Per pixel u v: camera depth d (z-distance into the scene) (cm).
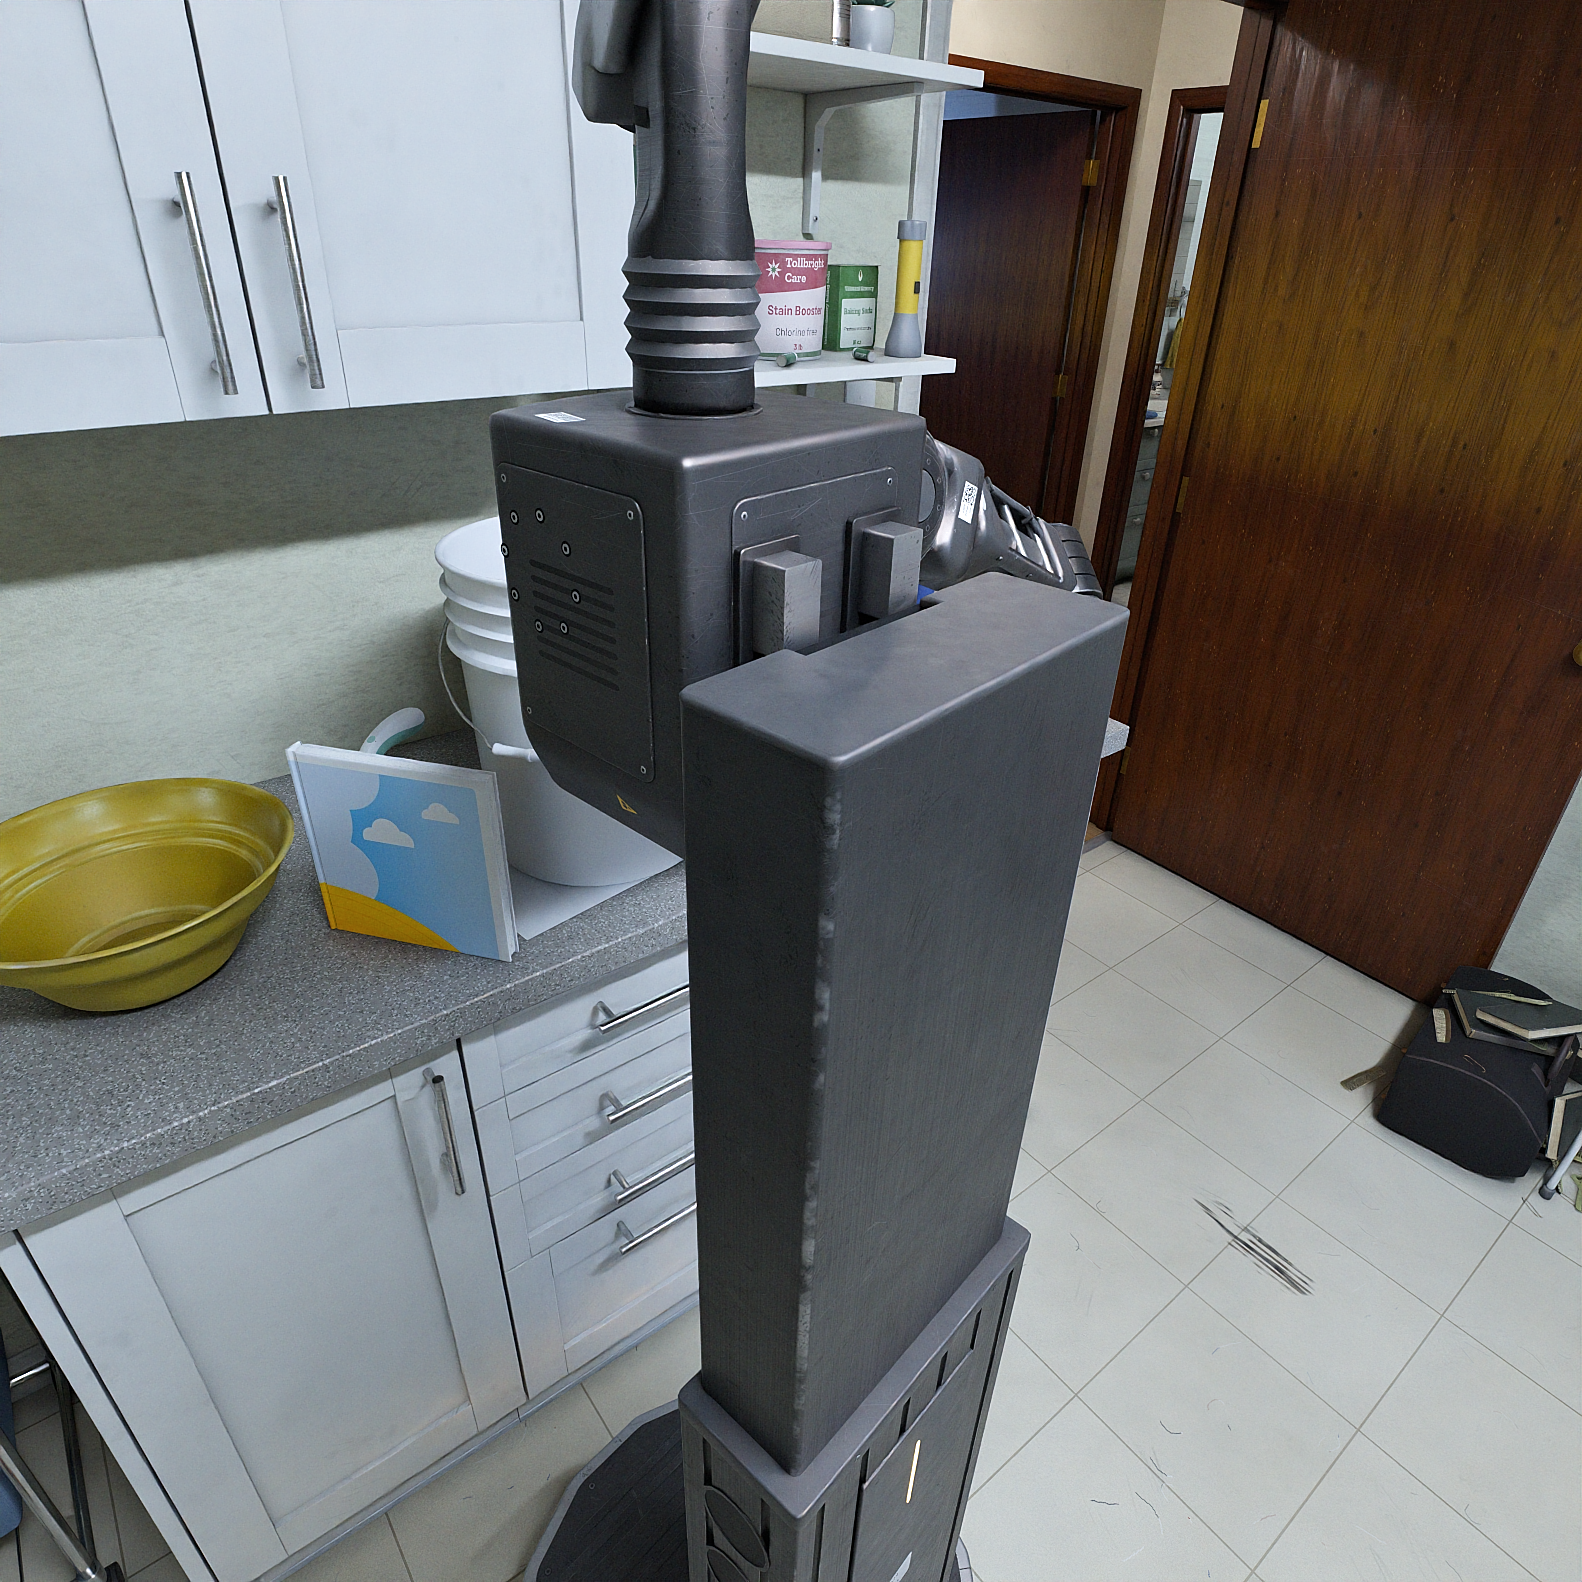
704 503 41.2
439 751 142.7
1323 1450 147.9
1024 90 341.1
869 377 139.5
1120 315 415.1
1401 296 197.8
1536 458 187.8
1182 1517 139.6
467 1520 136.8
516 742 105.6
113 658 118.4
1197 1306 168.0
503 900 99.7
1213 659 253.8
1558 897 218.8
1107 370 427.2
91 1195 80.9
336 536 128.7
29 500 107.3
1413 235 193.1
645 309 45.6
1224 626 248.8
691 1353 158.7
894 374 142.1
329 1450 117.4
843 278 146.9
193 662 124.1
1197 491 244.3
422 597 139.0
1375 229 198.0
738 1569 67.0
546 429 45.0
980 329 451.1
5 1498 114.0
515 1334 129.8
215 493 118.1
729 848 41.0
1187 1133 200.9
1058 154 396.2
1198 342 236.7
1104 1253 176.5
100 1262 88.1
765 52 111.5
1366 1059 220.5
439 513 135.8
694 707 39.2
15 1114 83.2
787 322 136.4
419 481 132.4
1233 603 245.2
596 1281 136.7
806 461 44.9
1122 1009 233.0
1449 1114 191.2
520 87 93.9
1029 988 58.7
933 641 45.2
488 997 98.5
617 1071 121.9
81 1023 92.9
